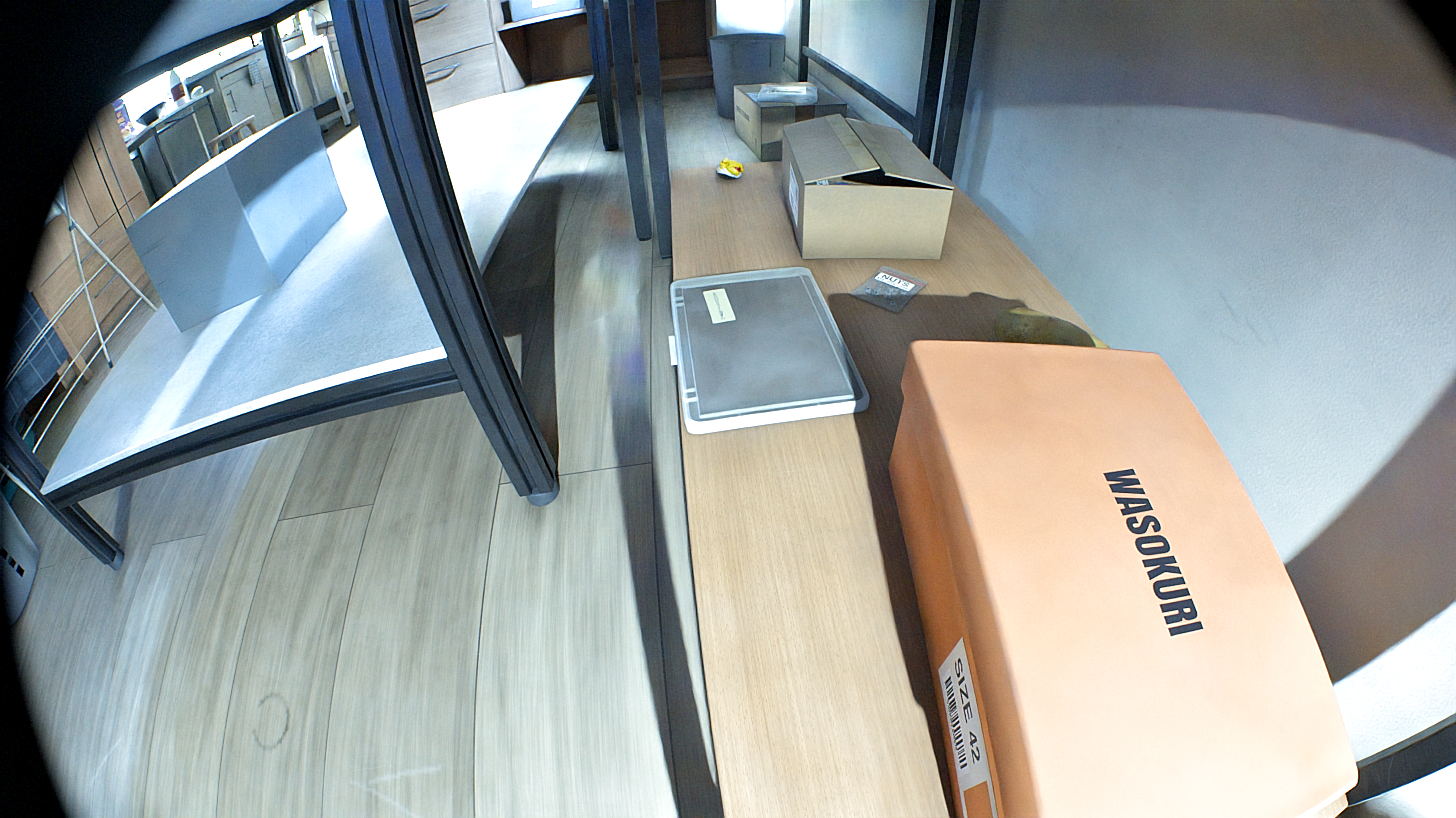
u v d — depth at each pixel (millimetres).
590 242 970
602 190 1138
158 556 507
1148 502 263
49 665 330
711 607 355
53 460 635
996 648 222
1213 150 372
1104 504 261
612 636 506
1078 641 216
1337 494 322
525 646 494
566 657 490
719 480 417
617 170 1221
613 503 599
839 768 294
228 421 381
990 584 233
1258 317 383
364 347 414
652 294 849
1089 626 221
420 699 450
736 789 285
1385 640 268
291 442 654
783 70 2086
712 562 375
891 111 976
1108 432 293
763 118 1139
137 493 580
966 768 262
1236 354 421
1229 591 229
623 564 554
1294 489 372
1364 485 292
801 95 1165
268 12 598
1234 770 174
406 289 473
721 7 1867
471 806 394
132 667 392
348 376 397
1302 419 353
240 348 437
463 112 1032
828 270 604
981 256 646
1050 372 323
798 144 618
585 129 1503
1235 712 190
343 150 1015
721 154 1274
